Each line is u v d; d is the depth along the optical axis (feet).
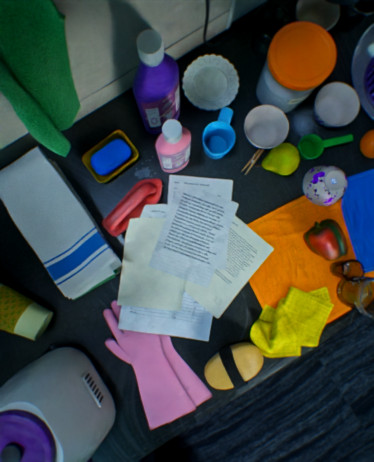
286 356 2.164
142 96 1.649
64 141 1.852
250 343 2.042
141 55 1.399
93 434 1.748
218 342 2.166
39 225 1.908
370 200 2.203
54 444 1.523
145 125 2.090
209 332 2.167
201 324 2.169
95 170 2.129
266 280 2.181
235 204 2.200
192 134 2.222
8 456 1.495
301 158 2.197
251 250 2.186
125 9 1.548
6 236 2.191
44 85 1.525
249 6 2.197
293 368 4.811
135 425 2.144
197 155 2.216
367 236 2.193
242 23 2.253
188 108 2.229
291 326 2.121
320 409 4.789
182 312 2.172
